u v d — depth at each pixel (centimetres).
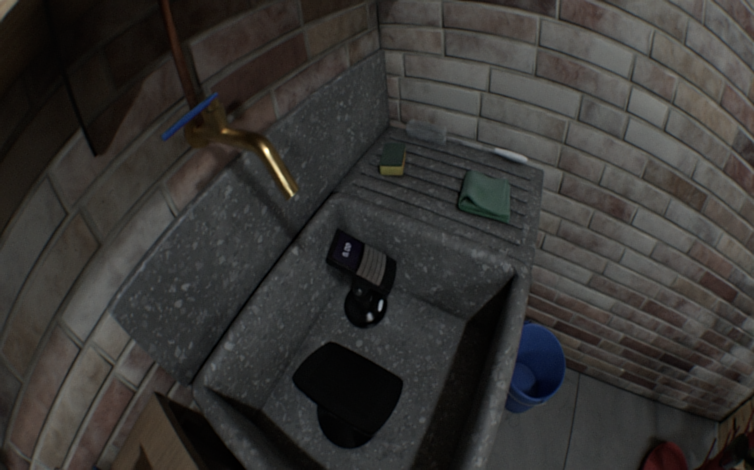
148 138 31.7
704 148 38.6
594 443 92.0
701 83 32.1
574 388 110.7
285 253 62.3
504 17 58.4
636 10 36.8
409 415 59.4
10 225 11.2
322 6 55.9
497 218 63.1
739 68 19.8
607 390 105.0
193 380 48.3
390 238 69.0
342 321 76.1
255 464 35.6
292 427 59.1
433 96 83.1
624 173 60.5
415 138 88.9
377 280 64.8
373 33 76.8
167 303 38.1
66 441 18.8
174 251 38.1
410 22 72.2
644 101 46.9
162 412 36.0
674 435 75.8
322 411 60.5
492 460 99.7
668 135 46.1
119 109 25.7
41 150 15.1
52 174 17.6
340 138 72.6
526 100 68.0
